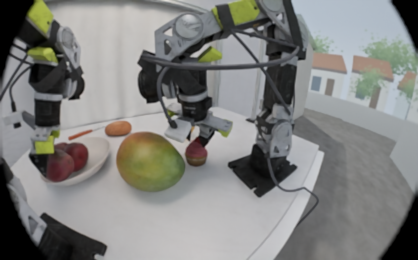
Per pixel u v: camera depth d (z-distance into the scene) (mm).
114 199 174
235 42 1127
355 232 405
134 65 562
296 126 2866
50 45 77
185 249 122
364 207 562
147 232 135
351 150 1646
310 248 453
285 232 143
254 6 140
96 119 512
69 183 141
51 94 104
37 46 59
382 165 1022
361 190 762
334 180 1026
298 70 2546
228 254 118
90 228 104
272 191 232
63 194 131
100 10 328
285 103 210
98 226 114
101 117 527
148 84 175
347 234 426
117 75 523
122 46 477
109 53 455
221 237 144
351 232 423
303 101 3698
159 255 106
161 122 584
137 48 537
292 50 177
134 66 564
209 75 891
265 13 146
